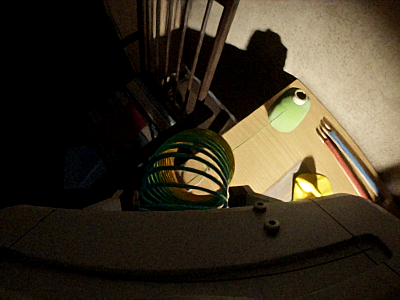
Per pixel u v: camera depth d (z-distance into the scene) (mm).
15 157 1321
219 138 182
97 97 1478
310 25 457
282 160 548
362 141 532
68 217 72
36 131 1395
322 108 601
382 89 378
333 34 415
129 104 895
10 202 1196
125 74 1542
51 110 1455
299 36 517
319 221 68
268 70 752
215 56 495
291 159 548
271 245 58
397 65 307
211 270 51
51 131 1392
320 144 561
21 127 1412
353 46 386
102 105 924
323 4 379
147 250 57
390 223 56
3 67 1694
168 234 67
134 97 934
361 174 519
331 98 559
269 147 561
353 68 425
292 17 489
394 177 465
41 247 51
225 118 1400
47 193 1231
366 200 78
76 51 1667
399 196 471
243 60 851
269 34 616
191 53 1267
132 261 52
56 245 54
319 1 382
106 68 1572
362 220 63
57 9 1985
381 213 64
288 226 68
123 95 939
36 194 1226
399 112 362
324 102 597
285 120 507
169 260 53
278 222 67
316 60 522
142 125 883
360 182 519
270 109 558
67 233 61
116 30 845
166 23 1008
